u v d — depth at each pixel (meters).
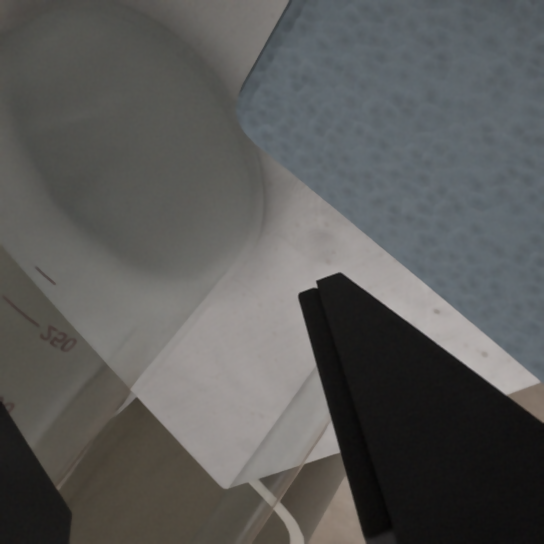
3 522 0.074
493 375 0.248
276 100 0.164
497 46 0.135
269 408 0.313
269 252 0.267
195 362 0.320
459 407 0.059
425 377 0.063
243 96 0.169
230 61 0.233
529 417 0.056
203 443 0.349
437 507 0.052
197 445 0.353
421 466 0.055
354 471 0.059
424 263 0.168
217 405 0.328
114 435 0.969
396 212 0.165
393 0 0.140
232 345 0.303
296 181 0.245
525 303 0.161
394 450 0.058
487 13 0.133
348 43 0.149
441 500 0.052
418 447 0.057
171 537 0.594
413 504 0.053
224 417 0.331
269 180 0.250
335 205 0.172
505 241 0.155
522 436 0.054
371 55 0.148
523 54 0.133
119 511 0.739
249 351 0.300
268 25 0.220
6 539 0.074
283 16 0.154
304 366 0.289
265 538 0.482
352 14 0.145
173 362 0.327
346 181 0.167
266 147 0.173
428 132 0.151
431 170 0.155
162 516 0.645
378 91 0.151
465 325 0.243
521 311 0.162
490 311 0.166
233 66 0.233
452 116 0.147
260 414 0.317
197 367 0.321
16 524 0.077
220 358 0.311
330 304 0.077
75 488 0.920
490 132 0.144
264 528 0.494
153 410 0.355
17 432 0.085
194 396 0.333
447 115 0.147
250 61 0.230
